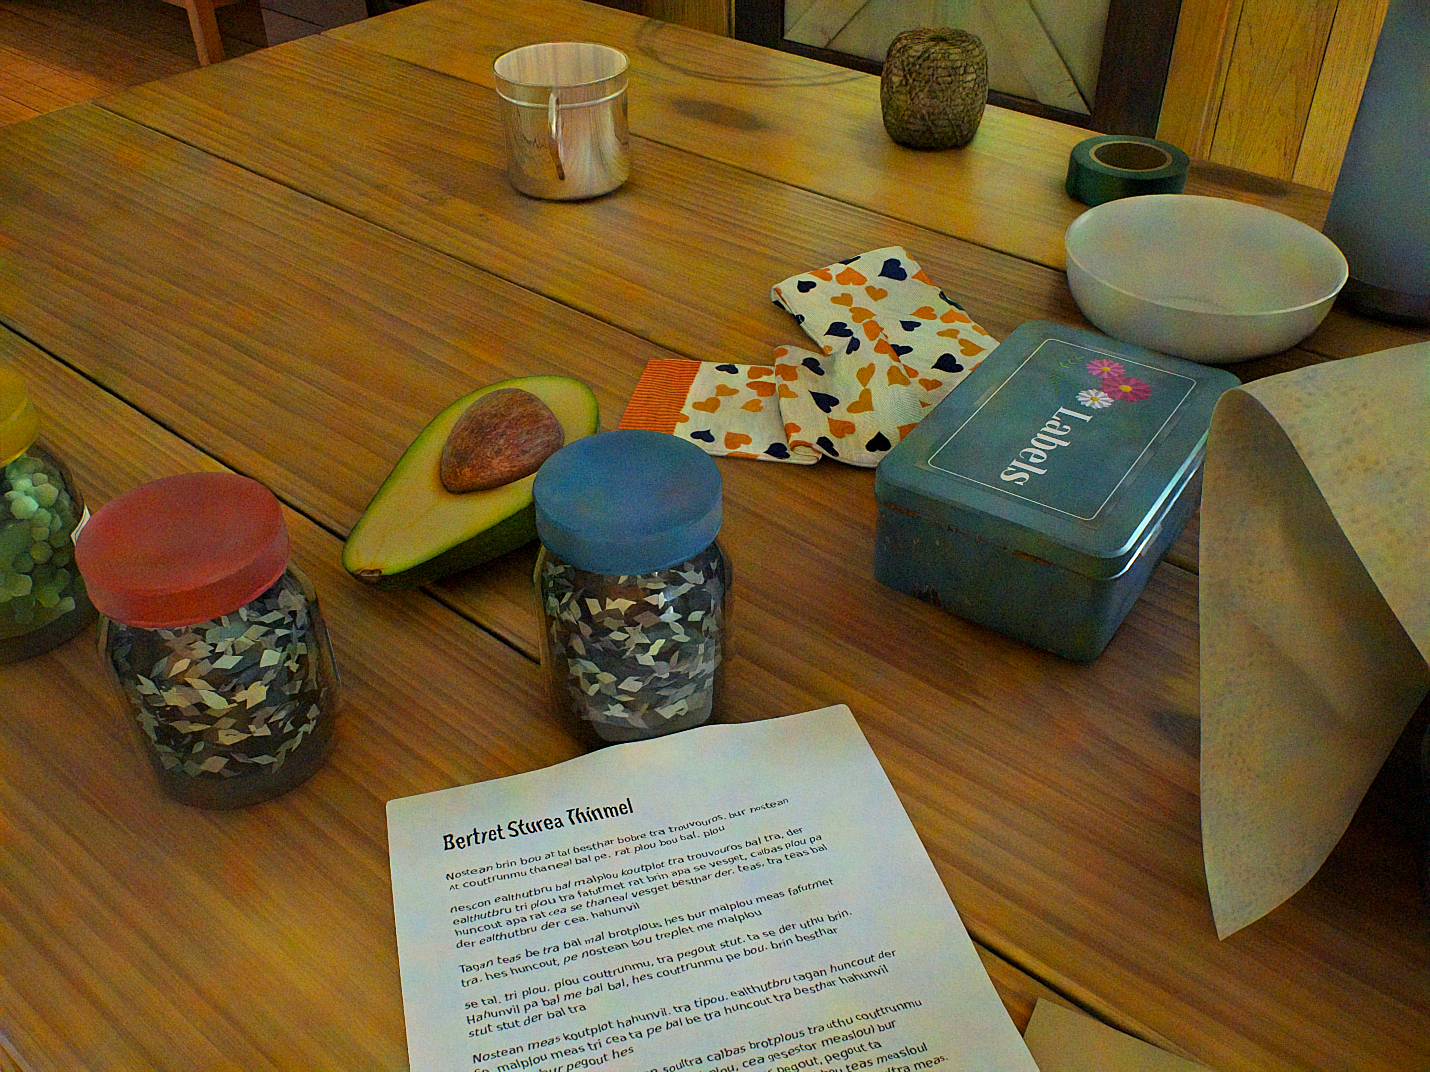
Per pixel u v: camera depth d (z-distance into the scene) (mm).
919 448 456
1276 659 331
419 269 680
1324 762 350
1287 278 615
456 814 394
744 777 404
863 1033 336
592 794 399
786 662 445
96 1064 331
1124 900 368
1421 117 568
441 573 461
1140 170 722
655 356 608
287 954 356
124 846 386
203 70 927
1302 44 1962
